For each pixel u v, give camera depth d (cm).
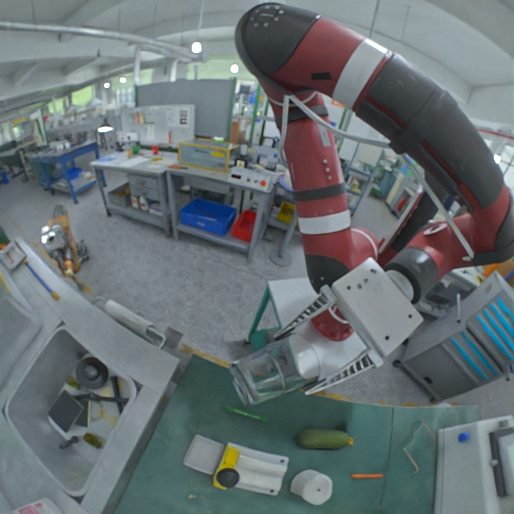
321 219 31.4
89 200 231.6
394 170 383.2
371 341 20.0
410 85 8.6
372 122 14.4
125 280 146.7
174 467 24.3
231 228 187.3
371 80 10.4
